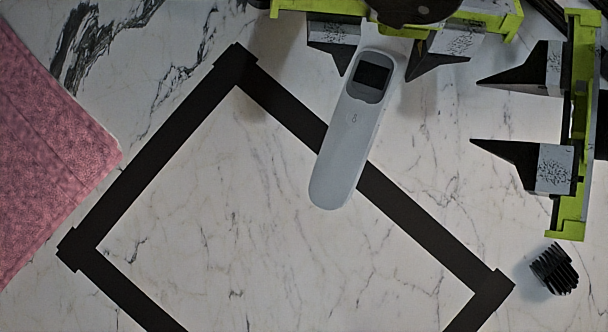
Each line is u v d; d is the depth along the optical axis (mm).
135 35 722
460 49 459
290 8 437
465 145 721
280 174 714
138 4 725
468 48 457
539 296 710
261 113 718
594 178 721
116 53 720
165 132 714
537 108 726
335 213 712
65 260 701
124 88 717
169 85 719
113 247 704
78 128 689
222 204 710
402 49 727
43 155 686
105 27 722
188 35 723
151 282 702
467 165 719
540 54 459
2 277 675
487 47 730
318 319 703
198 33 724
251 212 710
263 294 704
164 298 701
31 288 698
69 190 684
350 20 447
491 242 713
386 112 721
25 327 694
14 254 677
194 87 719
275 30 726
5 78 691
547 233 447
